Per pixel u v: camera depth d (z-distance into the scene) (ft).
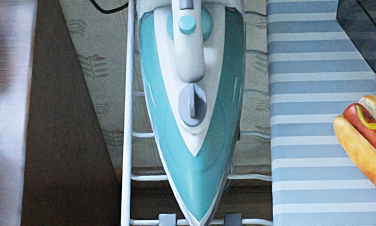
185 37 2.997
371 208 3.152
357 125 3.131
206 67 3.174
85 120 4.899
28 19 3.521
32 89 3.437
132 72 3.421
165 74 3.178
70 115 4.467
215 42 3.213
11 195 3.238
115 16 4.456
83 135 4.826
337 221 3.139
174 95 3.141
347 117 3.156
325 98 3.325
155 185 6.221
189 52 3.016
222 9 3.272
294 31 3.441
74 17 4.464
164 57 3.202
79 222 4.652
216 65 3.180
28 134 3.356
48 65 3.975
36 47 3.520
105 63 4.859
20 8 3.542
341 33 3.428
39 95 3.783
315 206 3.165
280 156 3.245
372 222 3.132
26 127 3.346
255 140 5.699
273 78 3.373
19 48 3.472
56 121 4.122
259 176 3.282
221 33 3.231
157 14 3.275
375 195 3.169
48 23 3.994
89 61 4.841
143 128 5.552
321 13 3.466
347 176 3.202
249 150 5.831
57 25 4.192
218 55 3.196
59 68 4.218
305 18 3.461
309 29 3.441
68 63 4.444
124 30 4.568
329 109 3.307
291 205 3.171
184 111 3.066
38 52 3.781
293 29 3.445
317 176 3.208
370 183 3.188
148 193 6.237
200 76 3.136
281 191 3.193
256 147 5.791
